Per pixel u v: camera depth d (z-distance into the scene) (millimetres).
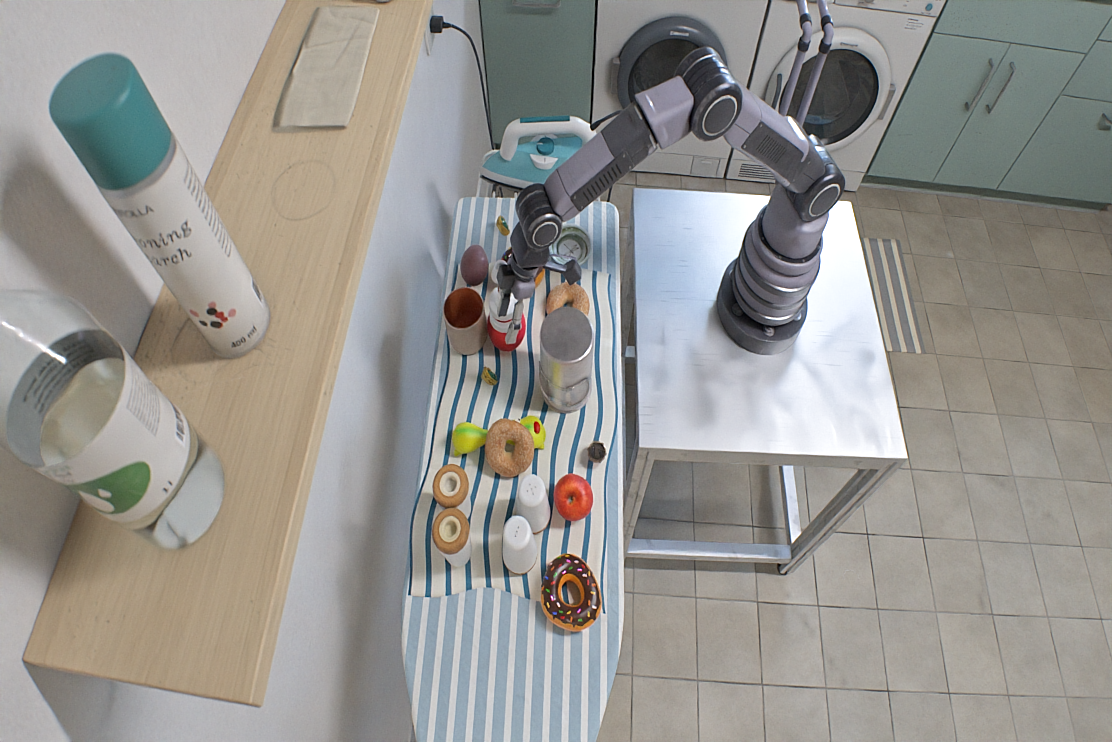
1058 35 1902
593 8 2033
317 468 961
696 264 1419
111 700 514
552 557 998
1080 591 1812
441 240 1732
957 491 1964
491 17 2088
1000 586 1825
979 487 1969
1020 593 1814
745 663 1744
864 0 1881
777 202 1129
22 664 419
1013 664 1723
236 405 510
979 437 2049
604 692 910
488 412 1112
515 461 1032
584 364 1011
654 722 1679
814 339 1331
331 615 1040
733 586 1841
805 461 1241
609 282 1236
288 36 730
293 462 488
